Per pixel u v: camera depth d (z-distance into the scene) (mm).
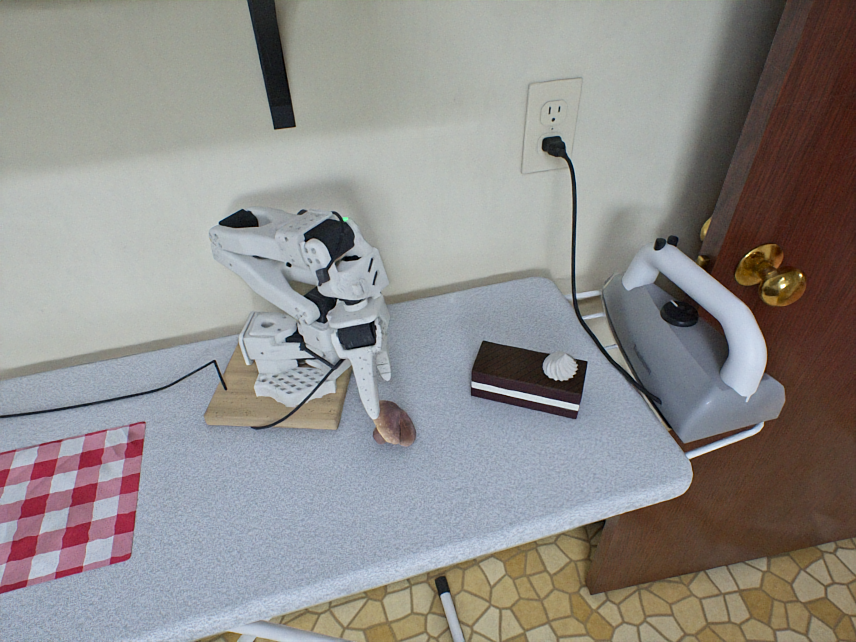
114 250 653
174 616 468
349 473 570
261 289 558
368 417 624
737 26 696
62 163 580
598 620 1302
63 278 657
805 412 984
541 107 685
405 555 504
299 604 487
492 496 547
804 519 1290
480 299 777
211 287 719
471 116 672
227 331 769
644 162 787
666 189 829
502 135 700
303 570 496
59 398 653
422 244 769
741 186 642
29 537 523
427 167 698
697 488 1088
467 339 716
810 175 646
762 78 589
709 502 1137
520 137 708
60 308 680
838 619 1294
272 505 544
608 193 804
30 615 471
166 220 648
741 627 1285
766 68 581
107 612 472
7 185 578
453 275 819
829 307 808
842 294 795
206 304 733
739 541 1298
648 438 596
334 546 512
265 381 629
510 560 1412
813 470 1137
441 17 593
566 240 837
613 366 676
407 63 613
